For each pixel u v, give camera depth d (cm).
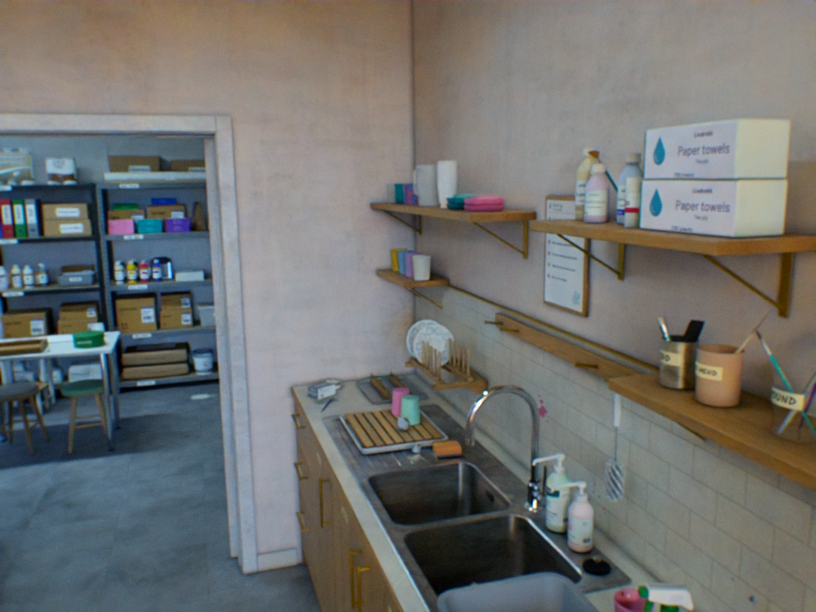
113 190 629.2
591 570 167.0
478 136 249.8
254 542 329.3
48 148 608.3
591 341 185.7
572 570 170.9
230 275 305.5
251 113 298.3
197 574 331.0
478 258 257.3
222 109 294.5
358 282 324.7
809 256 118.4
